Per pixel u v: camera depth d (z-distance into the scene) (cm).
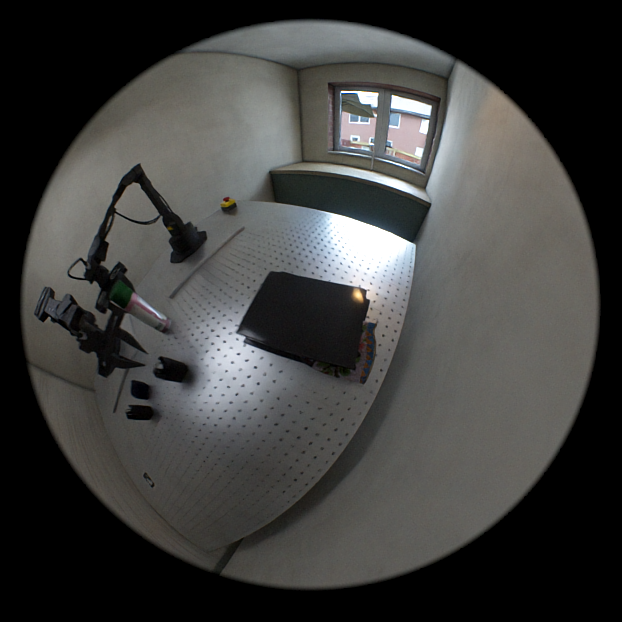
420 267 66.7
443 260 40.7
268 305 30.0
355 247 45.7
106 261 29.3
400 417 26.4
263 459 18.2
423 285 54.9
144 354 27.8
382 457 20.1
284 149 102.2
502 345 9.2
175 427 18.8
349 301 29.6
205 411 22.6
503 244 10.9
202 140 41.0
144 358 27.1
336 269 40.8
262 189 118.7
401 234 106.0
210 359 28.9
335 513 10.4
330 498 17.4
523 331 5.5
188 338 31.3
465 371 15.5
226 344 30.8
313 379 27.1
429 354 30.7
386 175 102.9
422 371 29.9
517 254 7.3
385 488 10.8
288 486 14.6
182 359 28.4
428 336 35.4
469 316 20.2
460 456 5.5
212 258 46.3
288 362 30.1
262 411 23.8
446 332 27.2
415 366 34.7
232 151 66.3
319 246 46.0
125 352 25.5
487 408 6.9
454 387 16.2
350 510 9.6
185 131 25.7
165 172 38.1
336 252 44.4
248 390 25.9
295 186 117.6
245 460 17.6
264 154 90.7
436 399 19.1
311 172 96.8
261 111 48.9
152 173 30.6
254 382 26.8
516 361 5.5
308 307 29.3
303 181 109.5
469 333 18.6
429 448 11.8
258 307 29.8
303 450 19.6
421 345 37.3
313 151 117.4
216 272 42.4
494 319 12.5
